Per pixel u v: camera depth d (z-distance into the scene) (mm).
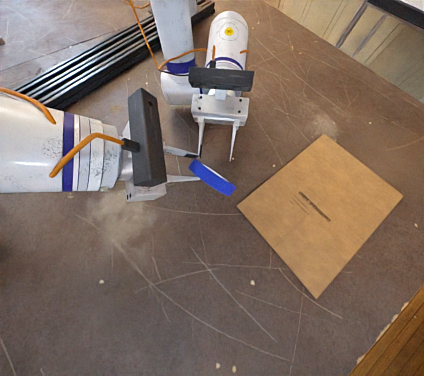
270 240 396
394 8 870
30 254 389
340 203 430
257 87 597
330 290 362
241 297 357
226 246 396
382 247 395
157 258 386
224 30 318
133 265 380
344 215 419
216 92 311
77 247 395
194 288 363
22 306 351
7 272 375
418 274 373
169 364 317
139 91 180
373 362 955
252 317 344
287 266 380
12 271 376
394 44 1400
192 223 416
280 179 456
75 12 785
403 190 449
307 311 348
